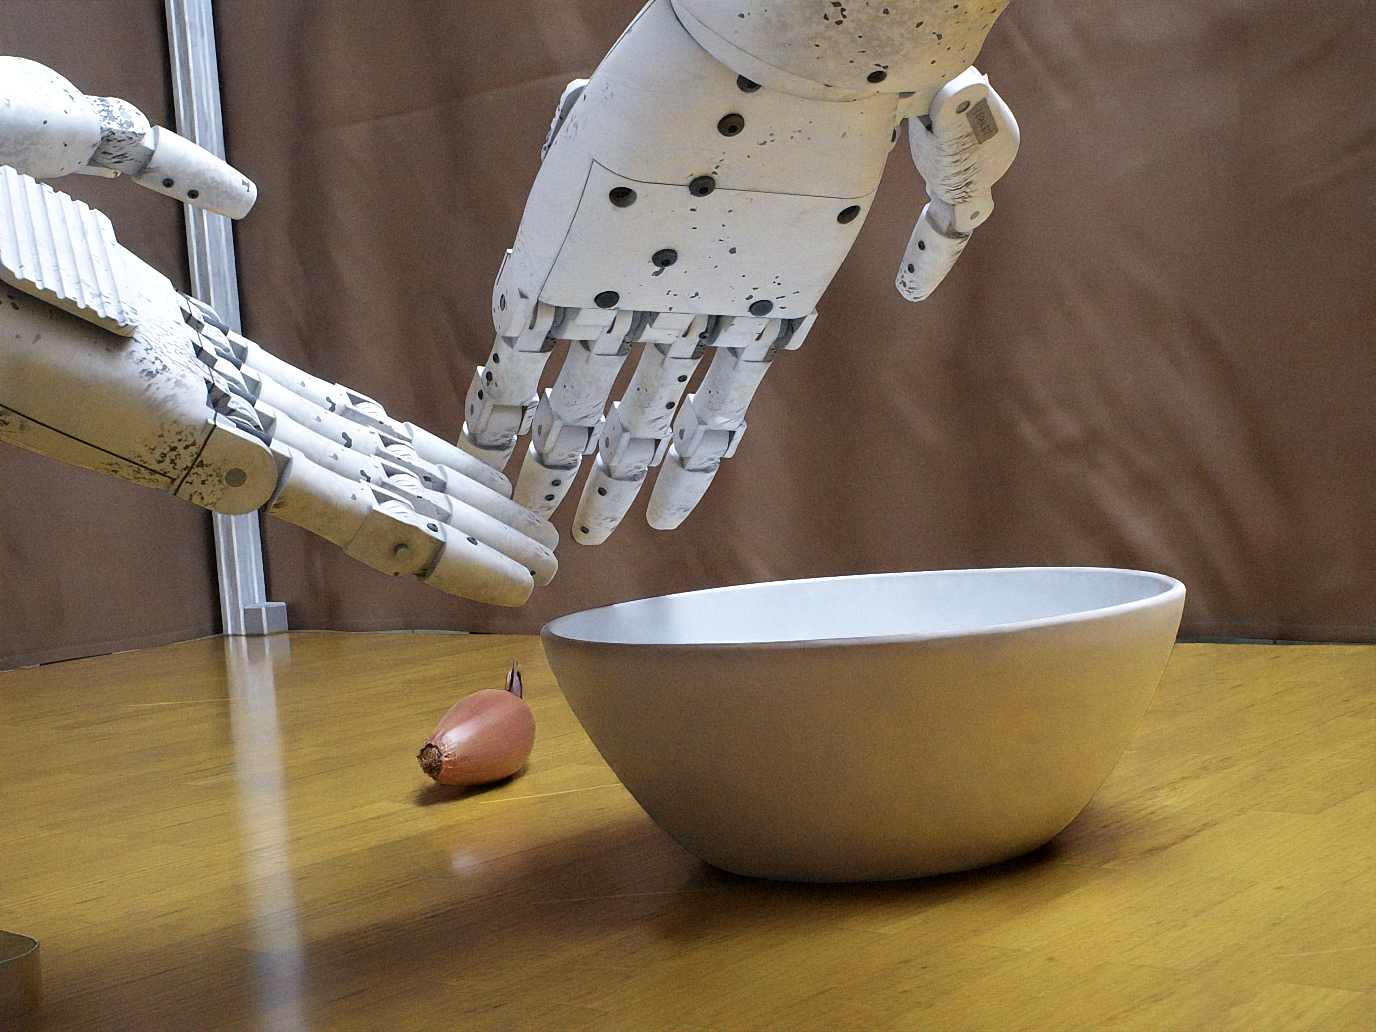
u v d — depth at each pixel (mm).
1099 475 891
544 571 456
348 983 434
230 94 1236
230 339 455
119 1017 422
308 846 583
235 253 1248
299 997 426
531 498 551
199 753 777
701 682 454
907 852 471
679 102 439
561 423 529
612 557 1078
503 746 646
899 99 476
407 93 1149
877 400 960
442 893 511
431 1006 412
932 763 454
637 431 539
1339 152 811
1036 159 891
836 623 595
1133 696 479
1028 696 453
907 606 593
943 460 949
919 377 950
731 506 1017
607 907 483
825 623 595
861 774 455
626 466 551
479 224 1111
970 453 936
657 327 503
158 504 1219
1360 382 812
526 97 1080
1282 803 537
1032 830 482
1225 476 863
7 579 1151
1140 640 469
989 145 509
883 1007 387
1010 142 513
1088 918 438
